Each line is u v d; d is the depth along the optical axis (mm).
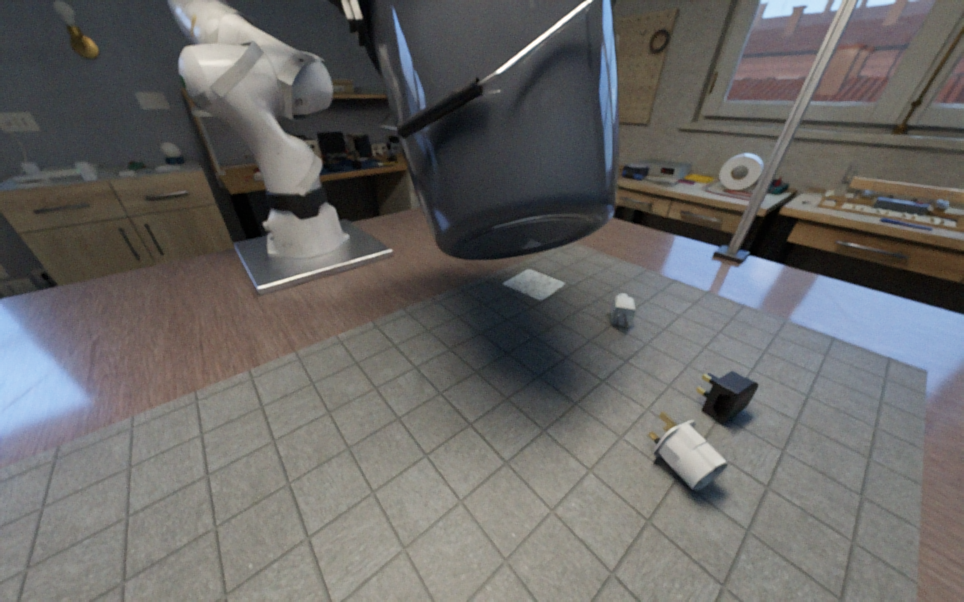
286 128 2179
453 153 298
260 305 614
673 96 1746
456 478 340
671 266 761
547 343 524
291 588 265
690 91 1684
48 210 1404
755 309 610
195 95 545
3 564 277
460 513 312
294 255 741
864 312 605
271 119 608
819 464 355
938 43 1130
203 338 532
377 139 2577
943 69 1145
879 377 465
